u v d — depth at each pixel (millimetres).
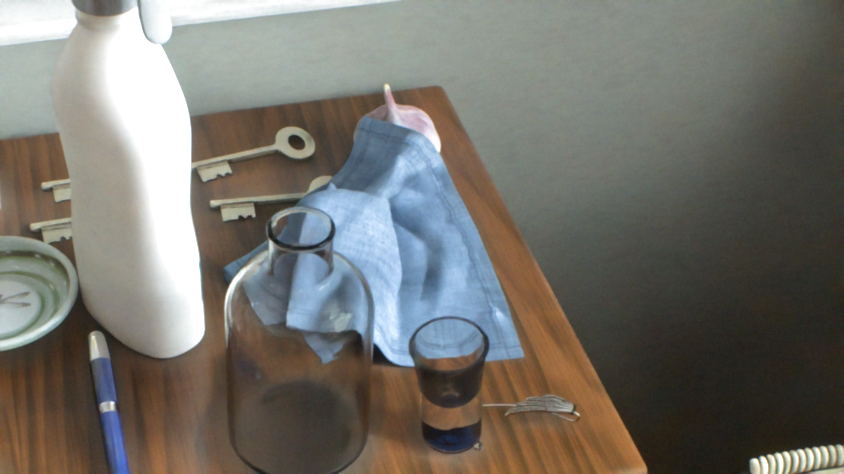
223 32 895
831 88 1065
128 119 629
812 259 1216
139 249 688
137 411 719
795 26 1009
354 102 924
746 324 1264
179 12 867
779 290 1238
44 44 870
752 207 1146
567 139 1039
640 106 1031
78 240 727
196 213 837
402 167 814
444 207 837
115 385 715
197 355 749
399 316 772
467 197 852
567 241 1123
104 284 726
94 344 728
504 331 764
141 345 740
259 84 933
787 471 737
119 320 737
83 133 651
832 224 1187
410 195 839
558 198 1083
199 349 753
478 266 803
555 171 1060
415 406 724
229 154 880
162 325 723
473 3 925
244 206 838
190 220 696
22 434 706
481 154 1029
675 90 1028
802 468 739
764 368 1323
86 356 747
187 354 750
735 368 1311
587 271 1156
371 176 823
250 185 857
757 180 1123
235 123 905
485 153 1029
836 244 1209
